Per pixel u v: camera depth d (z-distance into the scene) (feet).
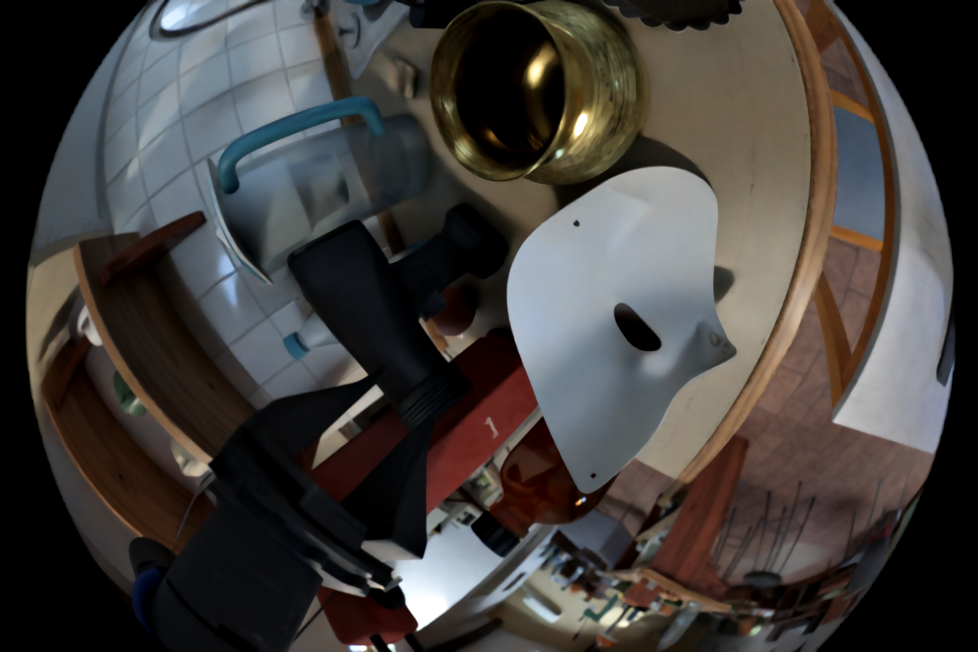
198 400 0.697
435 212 1.173
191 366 0.757
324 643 2.162
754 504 3.342
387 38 0.660
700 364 0.445
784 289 0.345
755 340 0.448
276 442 0.212
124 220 0.380
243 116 0.747
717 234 0.422
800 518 2.091
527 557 8.854
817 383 1.806
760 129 0.237
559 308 0.513
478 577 6.153
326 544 0.186
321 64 0.896
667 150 0.407
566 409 0.495
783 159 0.232
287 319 1.287
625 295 0.507
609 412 0.470
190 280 0.822
